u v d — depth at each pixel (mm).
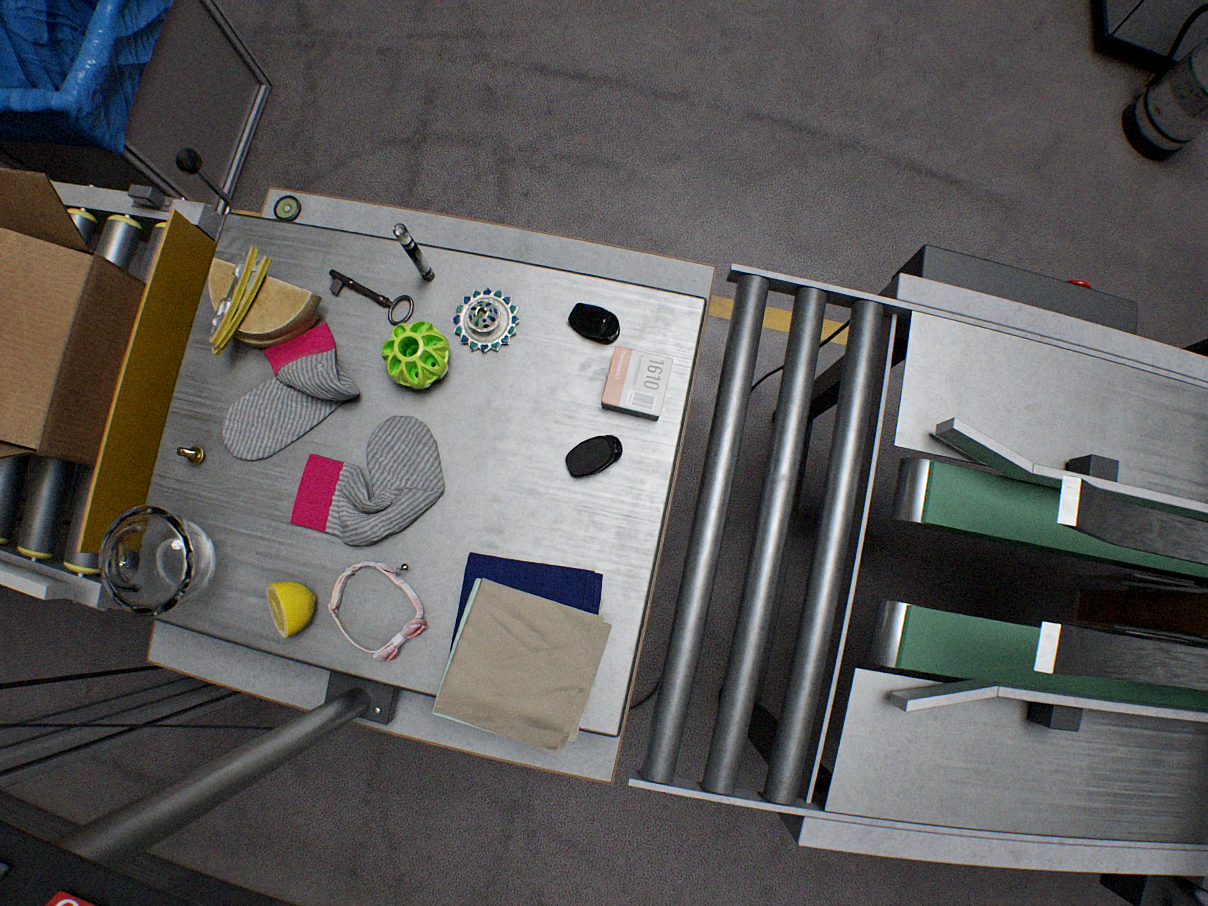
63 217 674
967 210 1760
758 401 1699
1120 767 783
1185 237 1750
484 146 1794
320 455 841
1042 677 798
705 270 970
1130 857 768
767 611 817
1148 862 766
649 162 1783
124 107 1302
